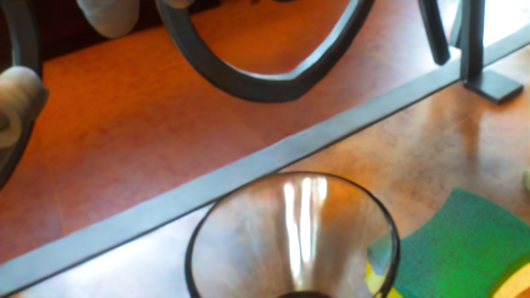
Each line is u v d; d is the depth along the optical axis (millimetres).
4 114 122
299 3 2682
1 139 118
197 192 431
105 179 1528
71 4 2318
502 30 2179
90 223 1362
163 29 2543
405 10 2471
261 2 2747
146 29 2564
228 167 458
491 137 441
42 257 375
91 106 1928
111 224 404
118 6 108
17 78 133
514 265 287
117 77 2125
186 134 1709
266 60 2139
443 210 329
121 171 1558
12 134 121
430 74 570
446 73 568
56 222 1372
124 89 2026
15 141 120
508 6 2400
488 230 310
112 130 1768
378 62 2033
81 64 2270
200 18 2626
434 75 567
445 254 297
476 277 280
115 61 2265
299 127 1688
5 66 2245
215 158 1579
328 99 1825
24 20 320
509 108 476
